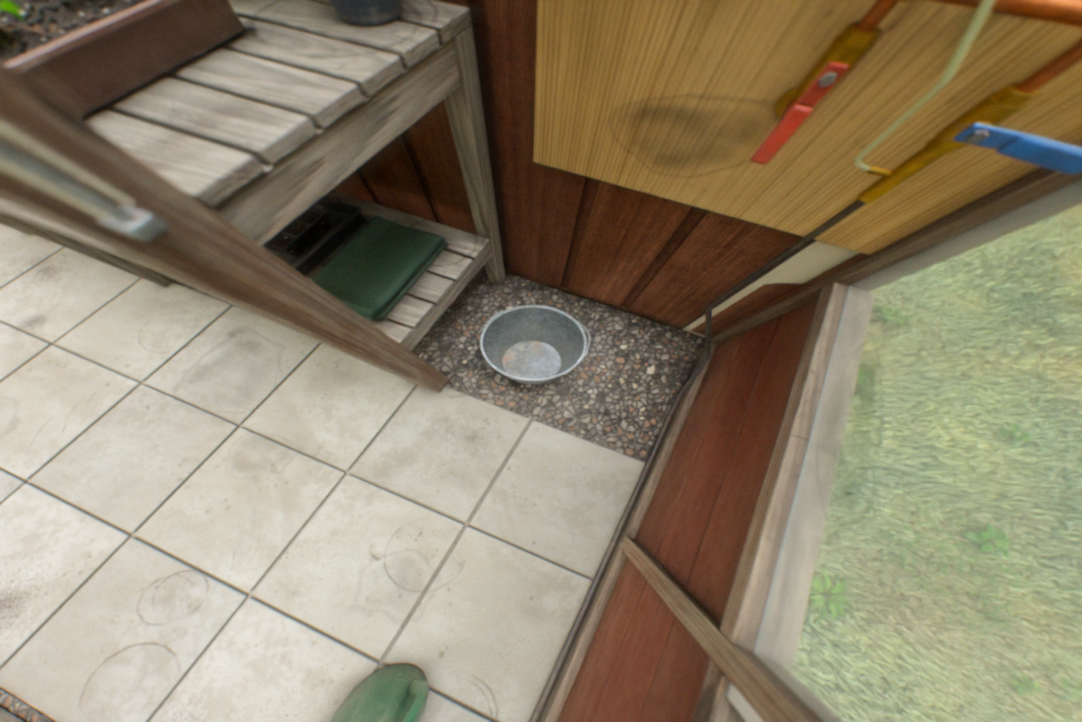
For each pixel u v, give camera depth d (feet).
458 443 3.109
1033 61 1.027
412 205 3.274
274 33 1.299
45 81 0.953
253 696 2.367
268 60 1.251
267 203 1.139
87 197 0.579
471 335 3.578
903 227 1.659
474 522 2.845
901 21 1.048
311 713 2.337
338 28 1.321
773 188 1.715
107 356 3.387
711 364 3.279
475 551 2.759
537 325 3.142
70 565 2.659
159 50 1.111
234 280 0.944
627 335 3.625
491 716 2.354
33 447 3.015
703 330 3.502
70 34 0.948
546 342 3.475
